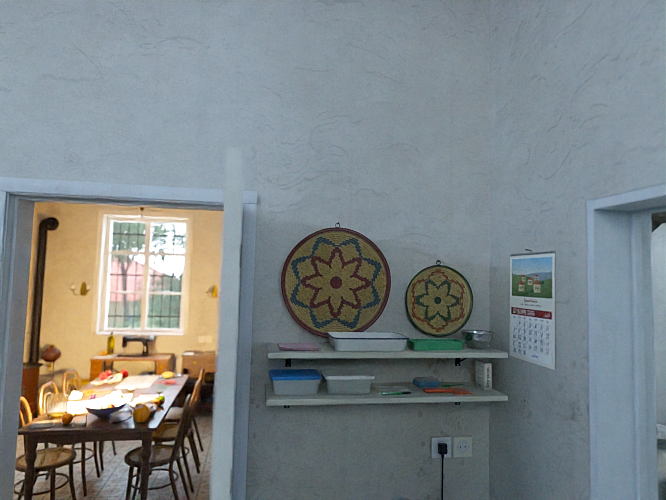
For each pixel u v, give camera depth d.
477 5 2.030
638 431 1.330
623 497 1.321
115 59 1.756
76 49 1.735
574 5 1.486
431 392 1.702
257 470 1.743
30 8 1.717
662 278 4.055
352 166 1.885
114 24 1.764
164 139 1.767
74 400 3.727
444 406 1.883
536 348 1.602
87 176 1.712
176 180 1.764
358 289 1.845
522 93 1.760
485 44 2.024
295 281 1.806
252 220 1.789
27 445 3.038
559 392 1.486
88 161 1.716
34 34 1.714
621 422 1.336
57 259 5.918
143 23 1.783
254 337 1.774
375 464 1.819
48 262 5.898
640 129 1.211
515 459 1.714
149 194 1.732
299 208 1.837
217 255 6.257
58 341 5.856
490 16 2.030
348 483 1.797
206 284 6.207
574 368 1.422
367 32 1.935
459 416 1.890
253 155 1.820
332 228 1.826
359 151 1.894
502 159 1.885
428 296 1.896
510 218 1.810
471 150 1.979
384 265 1.855
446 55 1.989
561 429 1.470
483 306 1.940
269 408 1.766
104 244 6.099
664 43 1.149
